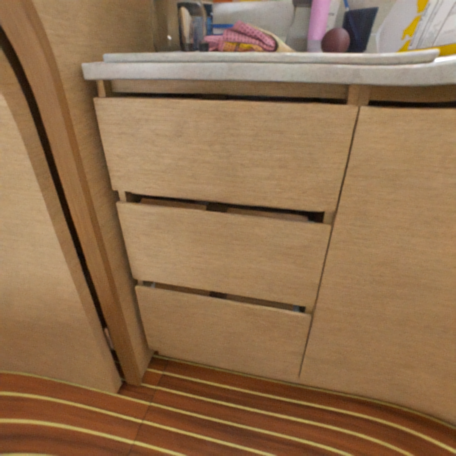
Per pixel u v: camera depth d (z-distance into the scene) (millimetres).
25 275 661
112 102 517
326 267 600
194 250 655
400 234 528
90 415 828
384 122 440
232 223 594
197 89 517
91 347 760
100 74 486
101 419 819
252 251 620
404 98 455
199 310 756
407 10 556
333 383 792
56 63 452
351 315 652
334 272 602
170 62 460
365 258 569
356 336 682
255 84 492
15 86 451
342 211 529
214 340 807
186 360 976
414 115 426
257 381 917
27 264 637
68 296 664
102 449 762
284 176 519
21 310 744
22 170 502
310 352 745
